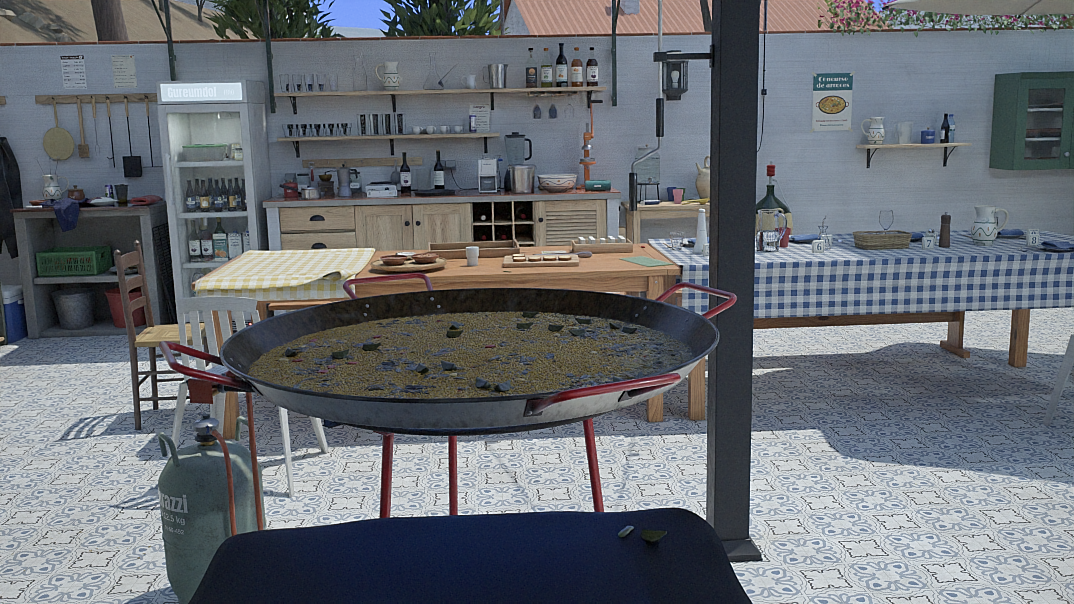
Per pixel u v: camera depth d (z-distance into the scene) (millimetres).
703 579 1525
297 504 3785
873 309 4589
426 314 2825
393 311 2796
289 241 6704
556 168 7315
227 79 7043
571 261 4632
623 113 7273
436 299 2856
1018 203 7599
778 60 7275
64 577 3216
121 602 3041
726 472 3204
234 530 2864
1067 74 7058
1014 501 3672
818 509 3636
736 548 3237
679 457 4211
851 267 4533
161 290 6875
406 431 1965
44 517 3710
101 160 7090
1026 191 7585
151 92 7026
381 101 7142
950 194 7550
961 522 3497
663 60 3023
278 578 1556
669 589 1493
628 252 5044
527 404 1804
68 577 3216
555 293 2845
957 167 7515
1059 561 3184
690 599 1462
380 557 1623
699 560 1588
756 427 4587
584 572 1555
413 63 7107
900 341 6203
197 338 3819
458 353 2301
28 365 6052
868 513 3590
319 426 4306
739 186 3032
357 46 7060
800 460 4145
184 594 2923
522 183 6769
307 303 5457
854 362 5717
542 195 6719
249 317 6754
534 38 7131
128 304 4623
